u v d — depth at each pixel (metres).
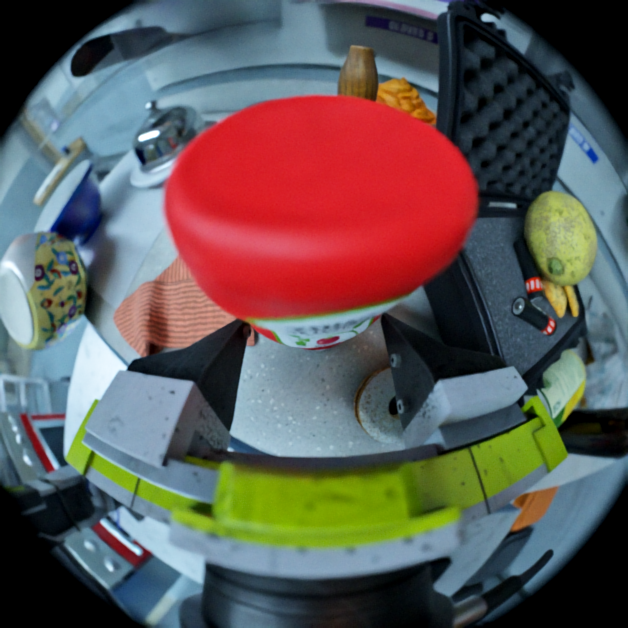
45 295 0.093
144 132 0.147
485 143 0.085
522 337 0.100
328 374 0.165
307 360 0.168
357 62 0.060
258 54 0.163
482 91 0.052
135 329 0.150
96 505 0.096
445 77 0.052
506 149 0.086
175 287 0.174
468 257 0.115
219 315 0.171
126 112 0.271
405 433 0.074
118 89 0.178
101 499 0.103
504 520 0.152
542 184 0.113
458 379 0.054
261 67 0.196
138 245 0.200
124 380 0.053
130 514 0.152
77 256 0.140
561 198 0.064
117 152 0.454
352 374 0.165
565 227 0.063
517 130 0.068
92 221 0.191
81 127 0.266
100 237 0.210
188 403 0.051
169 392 0.052
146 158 0.174
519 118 0.061
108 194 0.239
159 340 0.155
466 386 0.052
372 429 0.131
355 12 0.072
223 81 0.226
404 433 0.075
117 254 0.199
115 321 0.159
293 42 0.139
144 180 0.196
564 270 0.073
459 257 0.114
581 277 0.065
